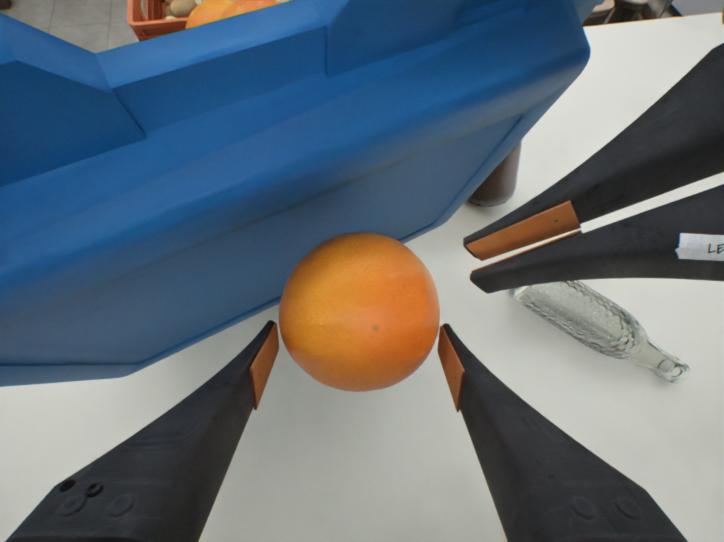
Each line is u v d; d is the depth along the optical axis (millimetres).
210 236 133
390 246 147
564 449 91
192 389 370
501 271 123
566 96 576
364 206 190
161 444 89
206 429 96
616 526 72
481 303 424
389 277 136
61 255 104
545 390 386
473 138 177
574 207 119
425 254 447
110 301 145
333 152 125
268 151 119
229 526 324
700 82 100
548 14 148
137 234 111
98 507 73
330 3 105
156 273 142
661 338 416
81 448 344
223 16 279
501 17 143
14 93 81
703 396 391
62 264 106
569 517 74
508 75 142
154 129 111
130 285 140
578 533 71
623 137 110
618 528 72
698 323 426
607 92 584
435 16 123
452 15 127
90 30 1851
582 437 369
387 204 206
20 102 83
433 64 135
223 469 102
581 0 158
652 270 102
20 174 100
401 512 335
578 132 544
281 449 352
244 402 120
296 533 325
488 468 102
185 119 113
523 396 383
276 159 119
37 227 102
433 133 146
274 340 156
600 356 404
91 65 91
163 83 98
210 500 93
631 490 80
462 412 129
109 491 76
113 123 100
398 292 135
